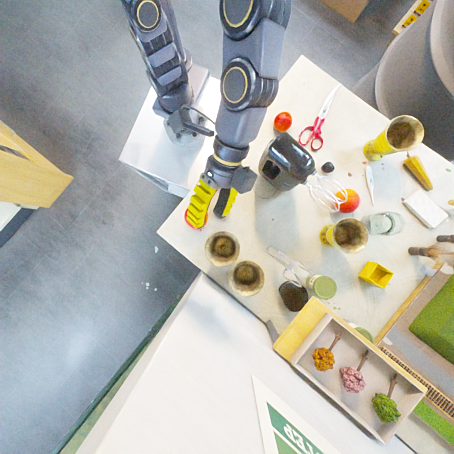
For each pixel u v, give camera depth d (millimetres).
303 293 628
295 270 667
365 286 658
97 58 1557
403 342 625
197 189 283
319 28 1517
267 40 184
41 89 1560
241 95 201
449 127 776
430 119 794
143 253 1488
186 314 360
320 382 494
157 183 1170
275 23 186
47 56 1568
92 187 1519
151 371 206
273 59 199
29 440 1459
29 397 1470
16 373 1480
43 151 1541
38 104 1556
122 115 1535
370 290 657
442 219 644
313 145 681
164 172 815
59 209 1519
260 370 374
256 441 227
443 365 620
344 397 491
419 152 671
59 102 1552
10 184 1192
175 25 520
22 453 1457
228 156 249
